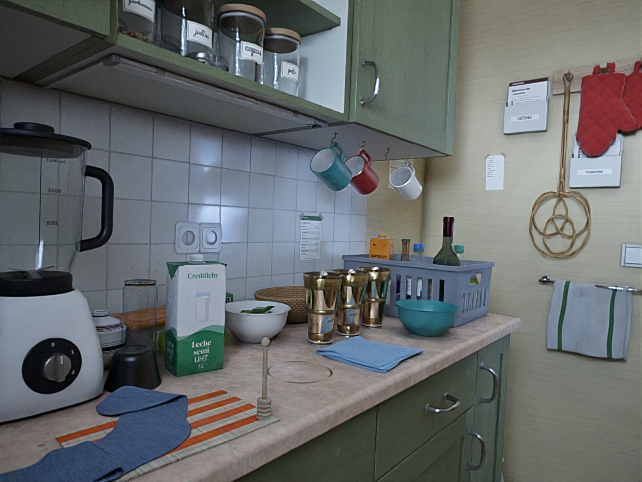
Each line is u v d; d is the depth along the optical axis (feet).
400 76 4.109
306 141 4.513
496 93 6.342
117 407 2.051
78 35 2.041
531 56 6.043
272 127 3.902
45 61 2.412
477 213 6.526
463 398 3.705
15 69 2.568
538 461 6.015
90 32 2.009
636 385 5.320
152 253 3.520
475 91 6.533
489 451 4.406
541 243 5.980
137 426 1.862
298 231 4.823
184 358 2.516
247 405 2.140
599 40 5.539
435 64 4.639
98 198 3.173
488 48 6.408
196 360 2.561
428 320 3.534
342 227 5.432
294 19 3.482
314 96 3.734
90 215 3.137
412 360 2.996
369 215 5.892
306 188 4.884
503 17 6.272
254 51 2.998
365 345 3.179
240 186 4.168
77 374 2.044
